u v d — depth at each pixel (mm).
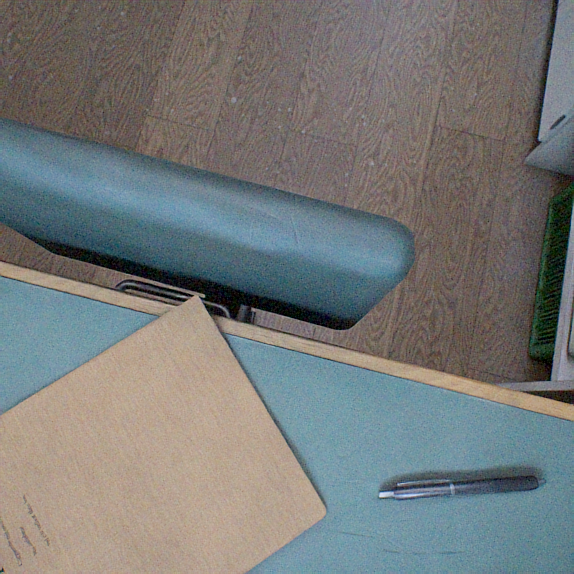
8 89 1301
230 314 493
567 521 404
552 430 419
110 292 441
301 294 416
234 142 1277
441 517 403
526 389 977
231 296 523
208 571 389
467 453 414
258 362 428
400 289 1201
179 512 398
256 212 309
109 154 319
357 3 1367
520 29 1355
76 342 430
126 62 1322
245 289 463
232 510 399
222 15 1355
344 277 326
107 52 1327
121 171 313
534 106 1307
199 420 413
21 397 420
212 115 1292
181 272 467
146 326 429
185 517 398
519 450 415
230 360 424
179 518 397
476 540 400
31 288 439
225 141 1277
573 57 1082
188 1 1363
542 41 1348
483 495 407
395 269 309
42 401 414
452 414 420
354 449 414
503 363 1166
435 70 1326
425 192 1253
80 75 1312
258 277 397
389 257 307
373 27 1352
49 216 387
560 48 1166
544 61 1335
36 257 1208
